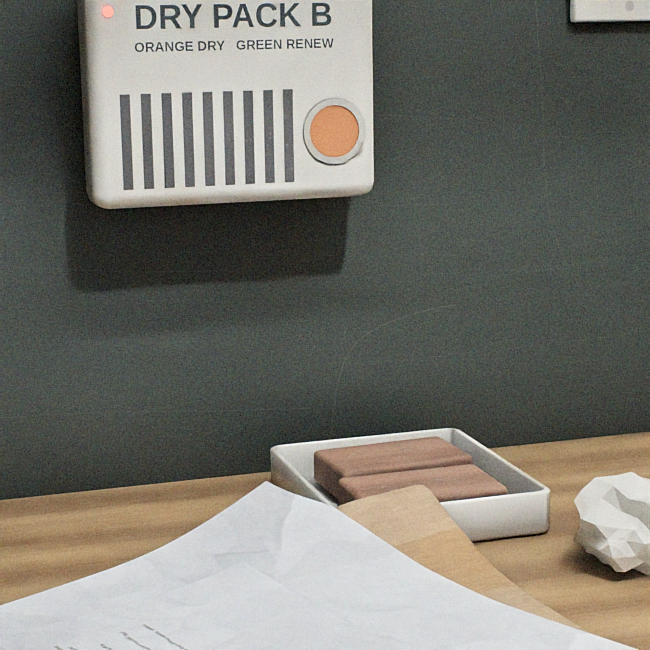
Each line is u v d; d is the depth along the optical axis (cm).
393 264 83.7
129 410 80.7
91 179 74.4
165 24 73.4
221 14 74.1
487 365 86.5
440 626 60.5
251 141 75.7
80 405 79.9
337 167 77.3
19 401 78.9
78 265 78.5
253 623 61.0
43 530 74.2
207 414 82.0
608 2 84.0
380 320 84.0
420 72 82.1
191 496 79.1
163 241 79.6
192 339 81.0
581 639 58.9
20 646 59.1
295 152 76.5
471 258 85.0
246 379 82.3
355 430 84.8
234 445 82.8
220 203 80.1
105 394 80.2
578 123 85.4
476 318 85.7
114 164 73.9
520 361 87.0
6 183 76.7
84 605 63.2
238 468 83.1
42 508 77.6
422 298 84.5
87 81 73.5
